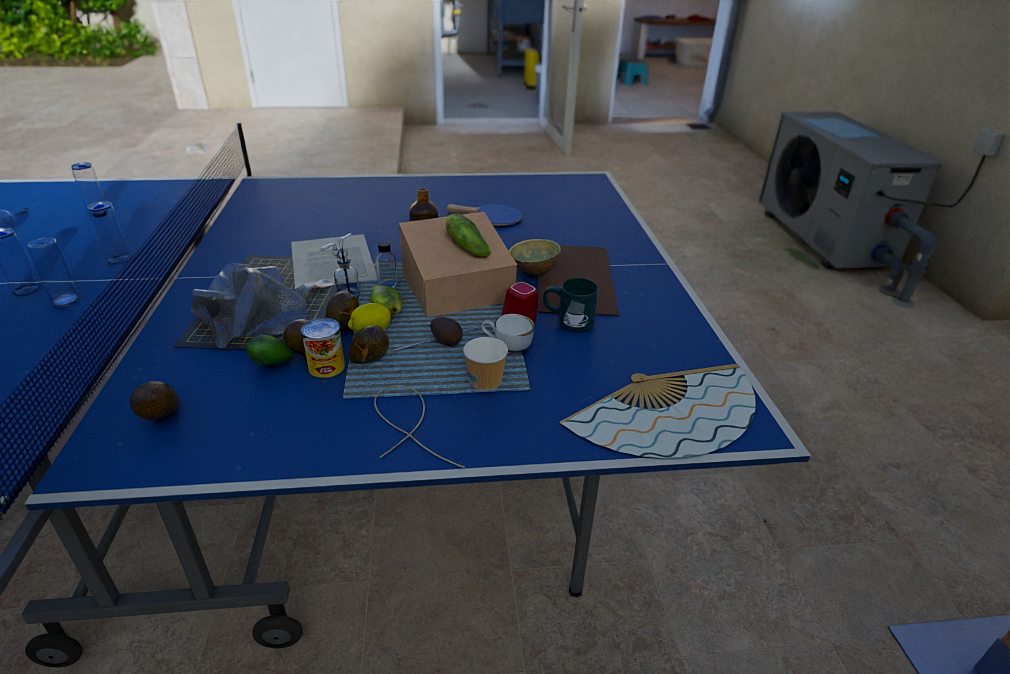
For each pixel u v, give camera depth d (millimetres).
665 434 1192
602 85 5540
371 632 1653
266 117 5106
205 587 1487
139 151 4339
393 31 5129
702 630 1680
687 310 1577
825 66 4155
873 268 3458
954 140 3152
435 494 2049
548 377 1337
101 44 7572
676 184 4472
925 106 3329
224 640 1626
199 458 1118
